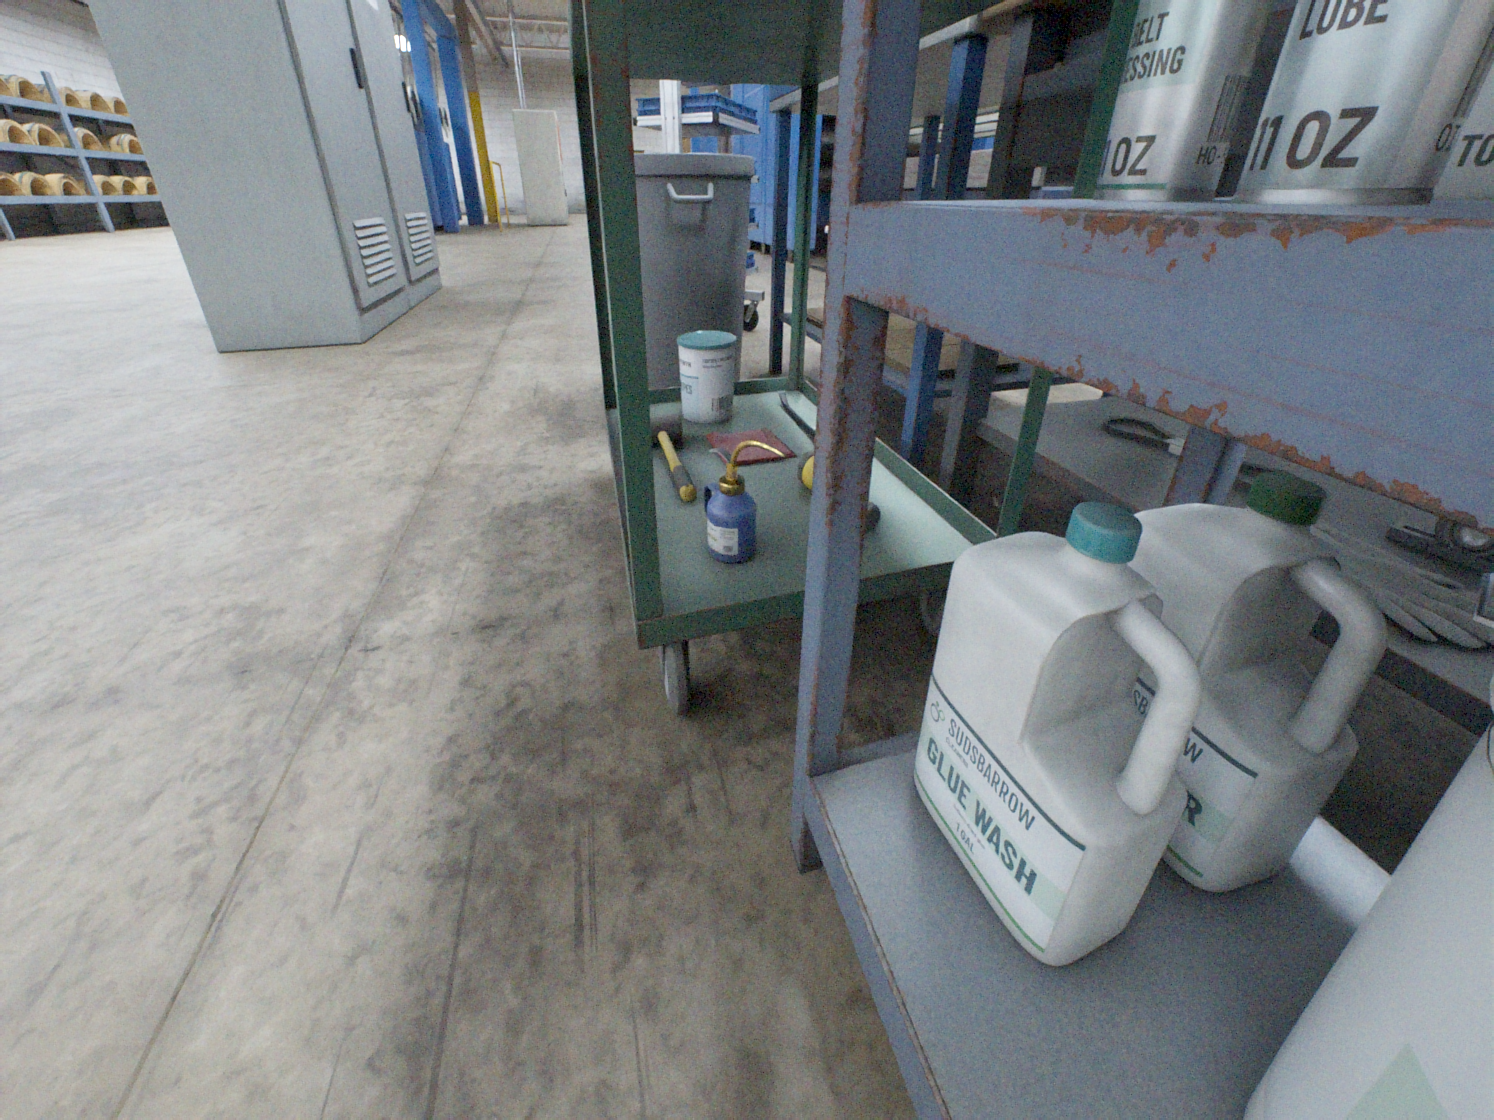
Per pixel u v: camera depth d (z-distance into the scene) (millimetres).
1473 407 113
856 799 548
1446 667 572
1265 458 1018
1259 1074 376
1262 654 454
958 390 1192
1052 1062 382
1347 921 454
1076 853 377
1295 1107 296
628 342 557
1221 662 444
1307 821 449
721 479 848
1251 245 147
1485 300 110
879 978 439
